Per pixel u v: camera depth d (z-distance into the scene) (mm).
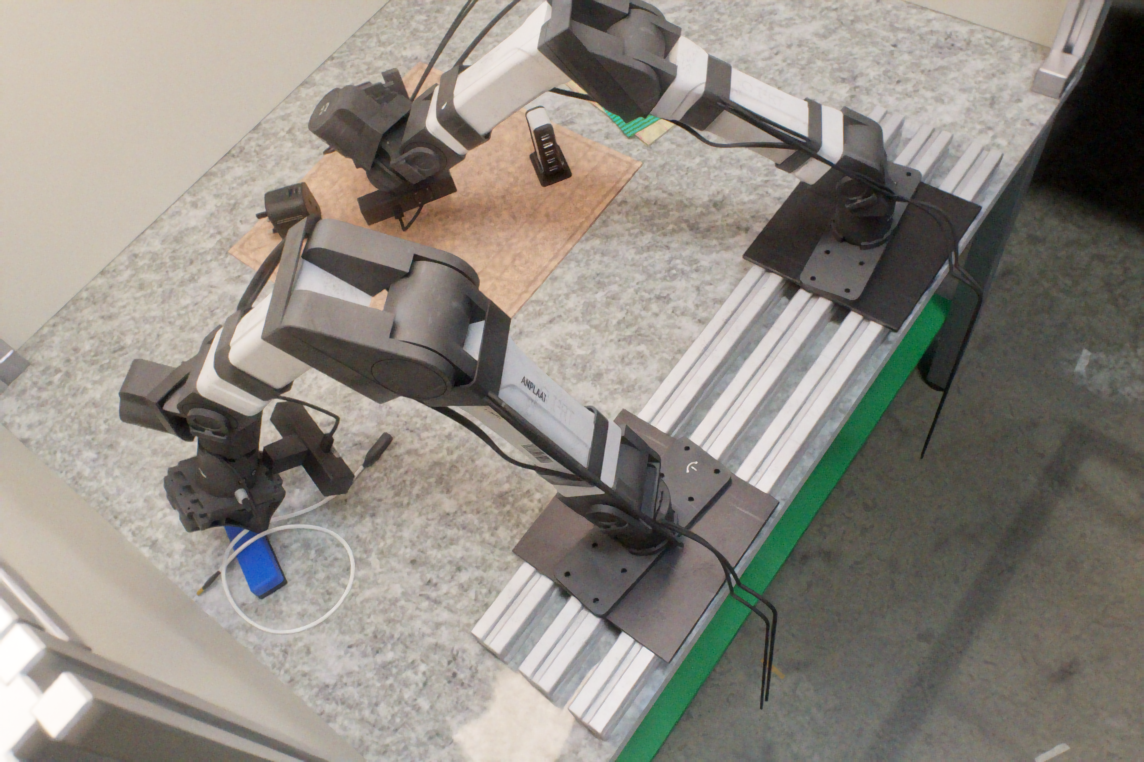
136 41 1197
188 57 1266
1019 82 1203
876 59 1263
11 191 1161
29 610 311
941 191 1085
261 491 934
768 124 923
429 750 923
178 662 660
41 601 323
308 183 1325
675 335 1106
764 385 1009
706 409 1052
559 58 859
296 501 1084
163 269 1297
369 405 1131
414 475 1074
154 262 1307
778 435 979
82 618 561
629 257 1173
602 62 856
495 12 1442
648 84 872
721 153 1229
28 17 1081
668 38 904
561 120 1307
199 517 896
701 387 1023
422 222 1254
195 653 746
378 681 965
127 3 1165
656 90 877
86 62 1159
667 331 1111
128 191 1290
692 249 1162
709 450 983
